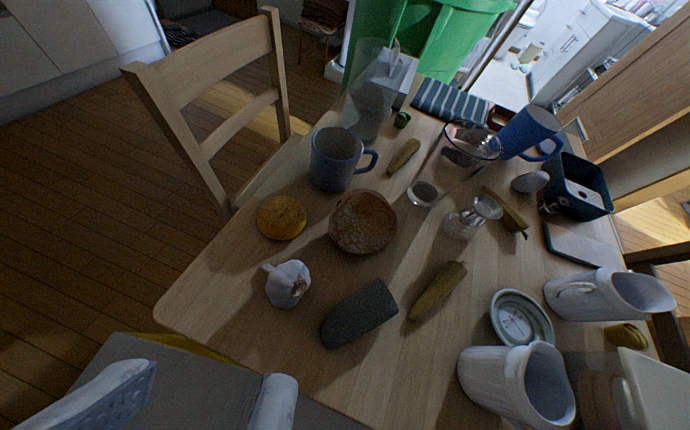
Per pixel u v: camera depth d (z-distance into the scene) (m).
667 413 0.233
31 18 1.038
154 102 0.363
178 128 0.418
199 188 1.135
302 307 0.293
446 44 0.927
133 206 1.023
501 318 0.327
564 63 2.132
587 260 0.418
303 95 1.730
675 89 1.258
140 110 1.339
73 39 1.187
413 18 0.862
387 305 0.275
